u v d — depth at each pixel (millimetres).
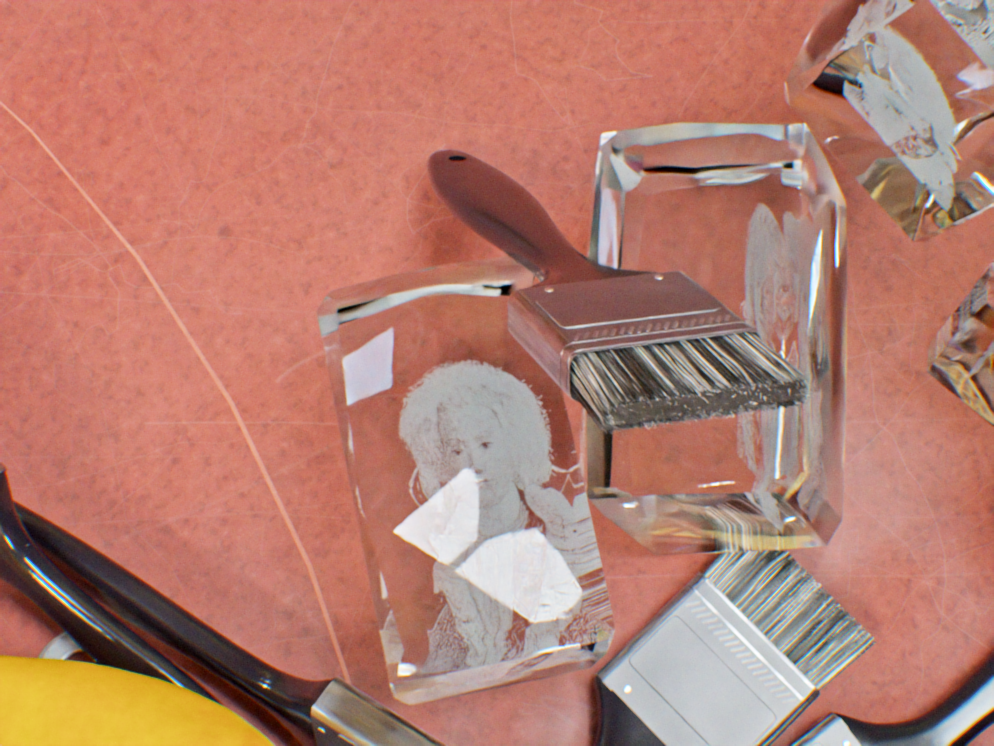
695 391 342
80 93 488
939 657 451
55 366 467
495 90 491
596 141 488
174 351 468
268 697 418
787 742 444
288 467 461
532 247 411
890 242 482
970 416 469
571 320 365
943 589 456
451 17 497
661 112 491
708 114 491
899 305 477
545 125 489
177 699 402
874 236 482
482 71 493
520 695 446
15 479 458
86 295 472
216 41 494
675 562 456
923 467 464
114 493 458
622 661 438
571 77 493
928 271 480
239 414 464
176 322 471
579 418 466
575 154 487
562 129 489
